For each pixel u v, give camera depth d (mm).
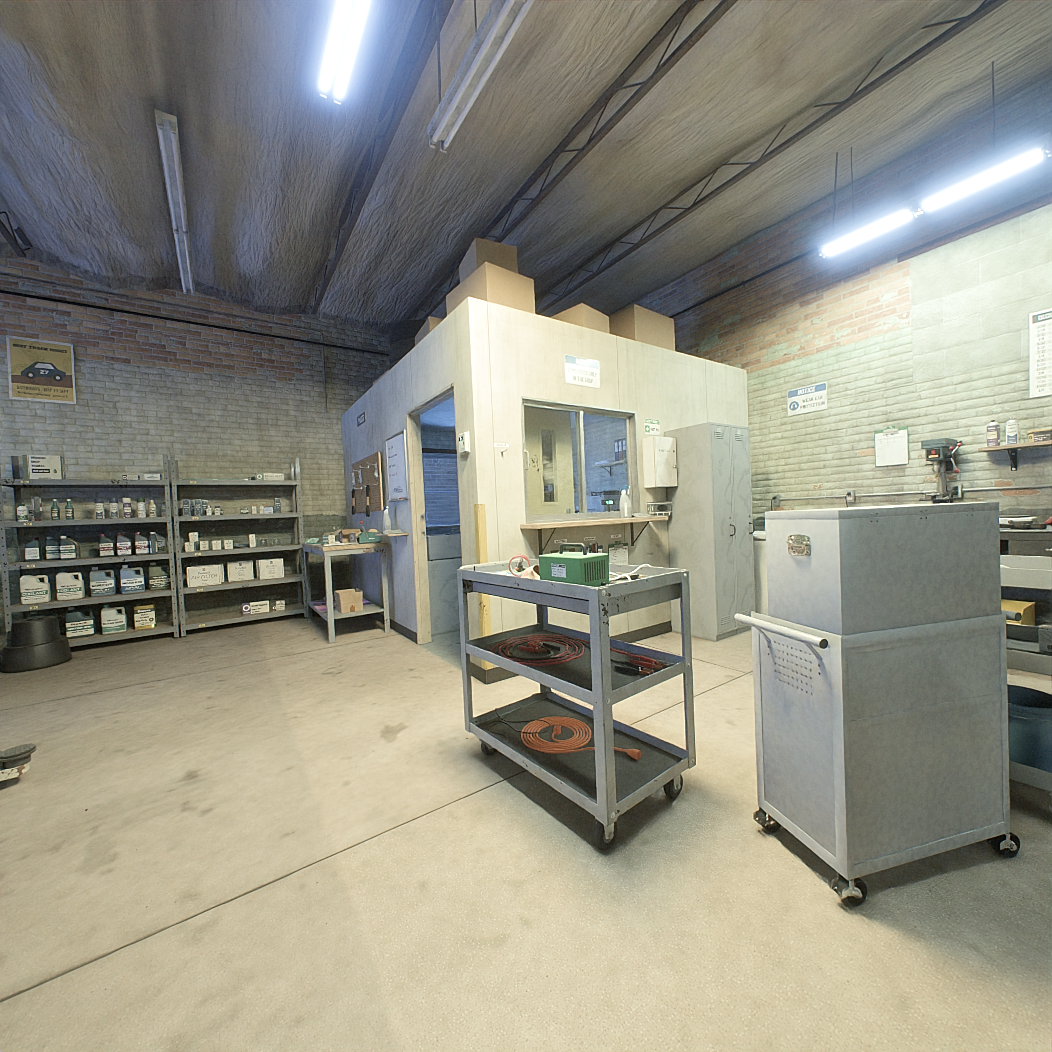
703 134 3171
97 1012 1042
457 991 1052
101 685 3285
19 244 4215
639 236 4491
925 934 1138
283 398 5598
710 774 1857
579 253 4707
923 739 1278
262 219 3799
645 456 3809
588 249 4641
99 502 4401
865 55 2608
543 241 4452
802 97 2843
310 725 2477
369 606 4710
